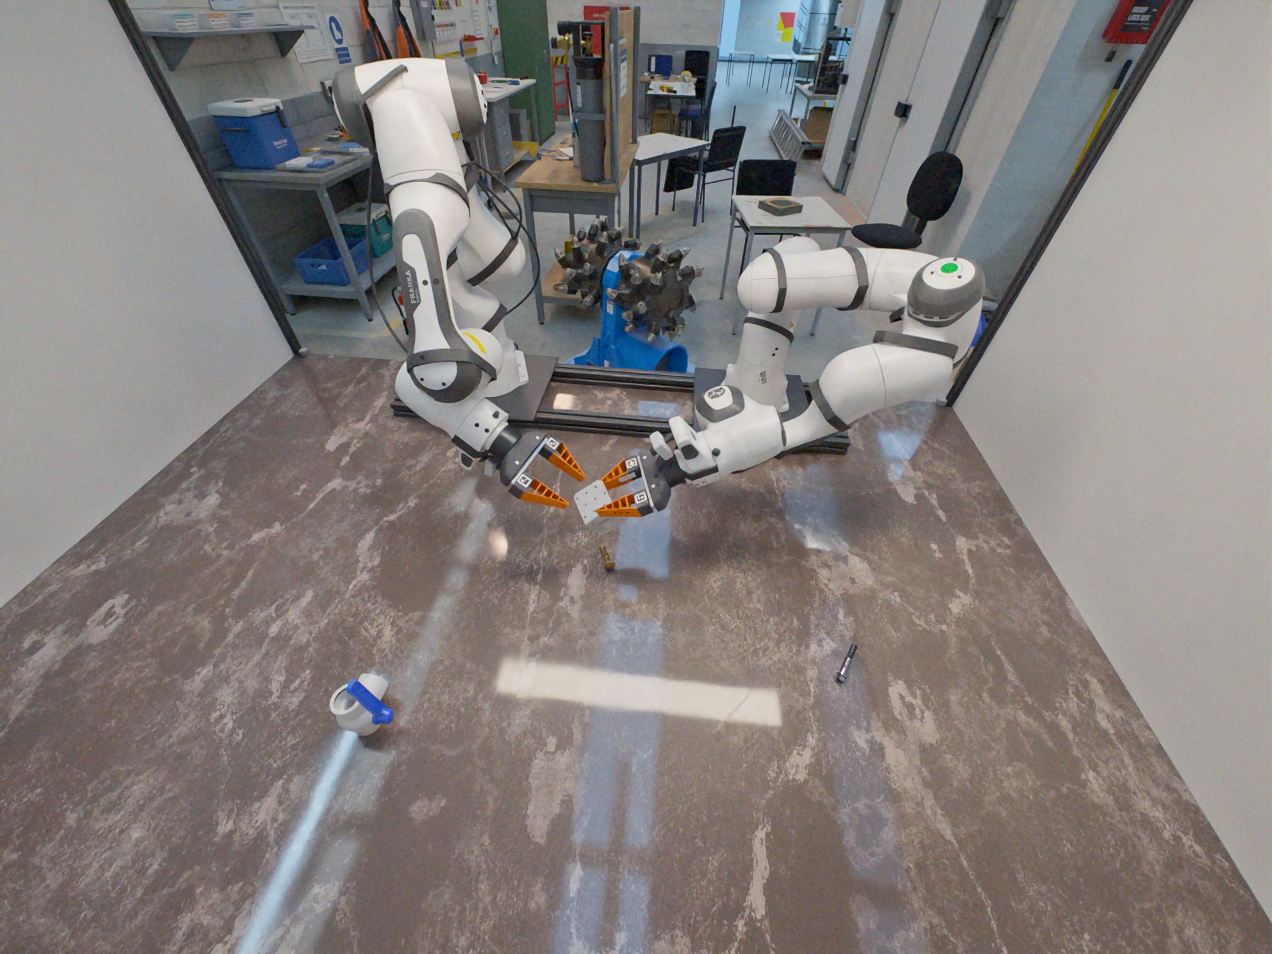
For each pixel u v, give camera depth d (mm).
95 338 943
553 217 5085
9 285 815
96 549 932
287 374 1372
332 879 592
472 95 722
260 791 656
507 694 755
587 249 2440
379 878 594
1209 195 724
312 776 670
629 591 891
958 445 1213
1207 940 571
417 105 648
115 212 957
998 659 813
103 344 957
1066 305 971
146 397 1044
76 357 915
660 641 823
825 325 3489
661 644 819
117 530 965
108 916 564
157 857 604
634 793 664
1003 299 1131
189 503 1020
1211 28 742
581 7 8496
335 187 3811
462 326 1126
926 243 3867
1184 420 731
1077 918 582
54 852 605
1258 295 652
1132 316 829
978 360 1228
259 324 1312
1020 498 1049
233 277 1223
